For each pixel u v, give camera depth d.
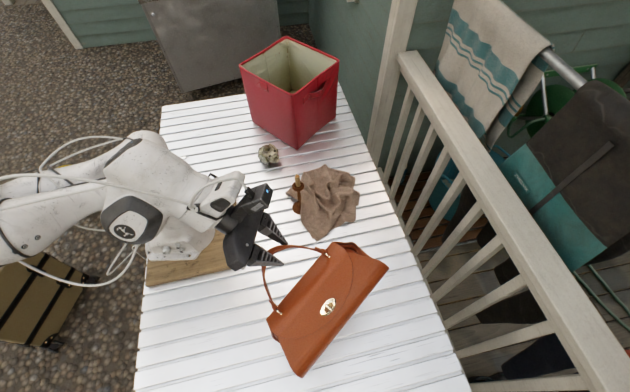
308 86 1.058
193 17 2.078
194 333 0.858
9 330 1.267
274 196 1.121
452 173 1.999
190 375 0.800
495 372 1.440
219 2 2.073
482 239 1.305
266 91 1.098
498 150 2.126
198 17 2.091
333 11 2.170
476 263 1.042
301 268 0.964
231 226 0.530
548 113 1.614
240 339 0.848
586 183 0.724
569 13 1.336
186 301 0.911
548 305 0.724
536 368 1.004
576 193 0.751
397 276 0.947
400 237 1.023
